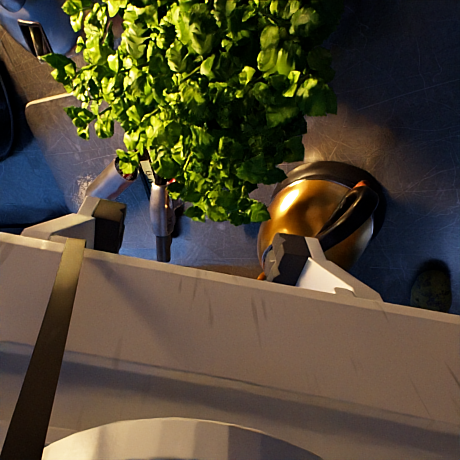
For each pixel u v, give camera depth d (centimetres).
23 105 81.7
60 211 95.2
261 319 9.8
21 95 80.5
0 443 6.5
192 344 8.8
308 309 10.4
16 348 8.1
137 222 81.0
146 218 79.2
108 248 14.7
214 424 5.7
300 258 14.4
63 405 7.4
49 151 81.3
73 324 8.7
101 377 8.0
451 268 60.9
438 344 10.2
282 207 55.8
